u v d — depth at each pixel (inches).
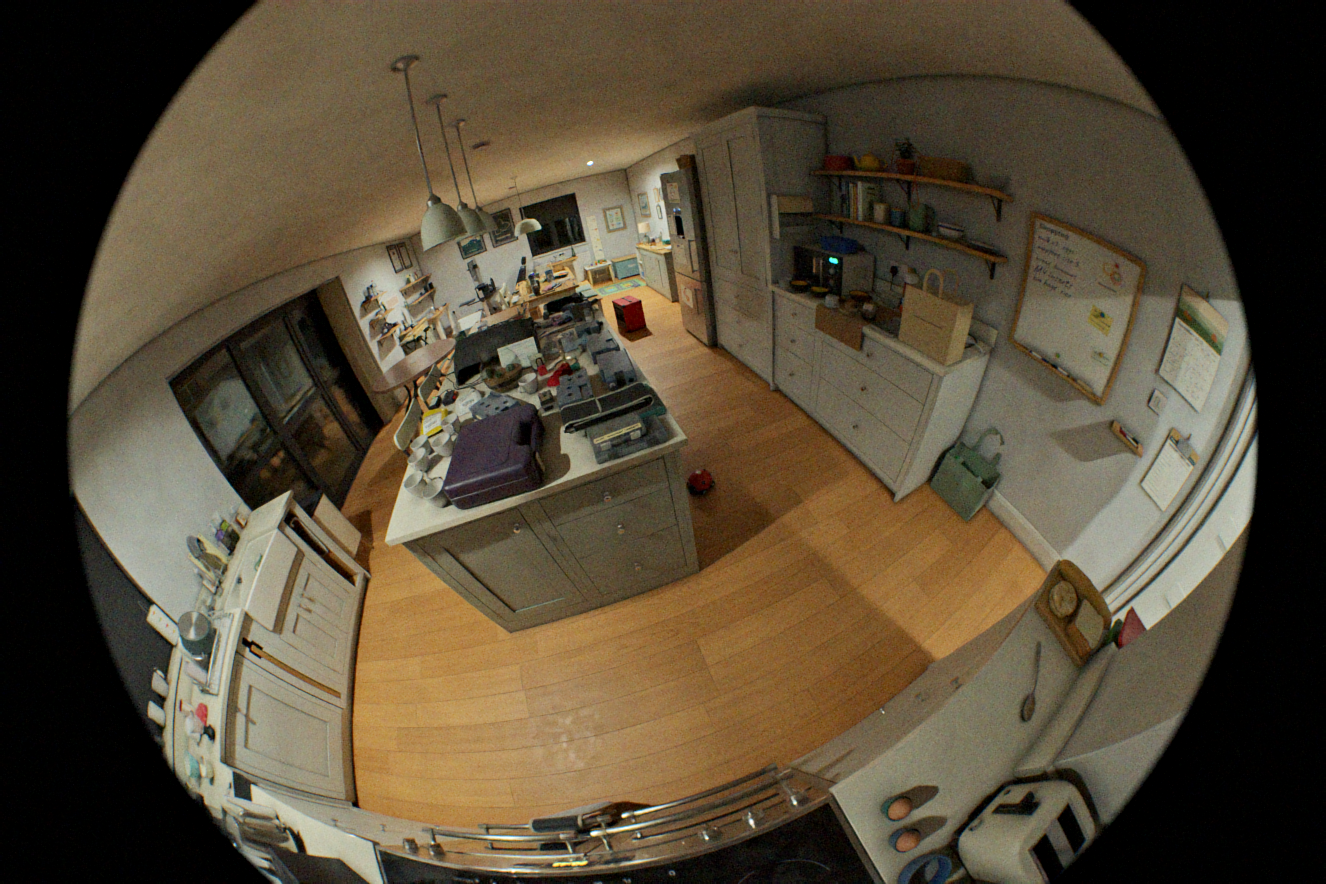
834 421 83.40
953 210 44.05
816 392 87.17
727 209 90.46
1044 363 35.76
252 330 57.57
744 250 92.88
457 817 26.10
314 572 49.58
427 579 70.45
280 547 40.66
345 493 102.96
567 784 34.74
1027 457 45.73
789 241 80.93
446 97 30.55
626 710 45.57
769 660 48.99
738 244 93.93
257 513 44.67
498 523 41.44
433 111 33.82
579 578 53.99
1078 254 21.37
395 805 23.97
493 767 36.14
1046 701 8.85
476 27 15.70
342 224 68.80
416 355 125.21
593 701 47.23
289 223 38.13
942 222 48.27
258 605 28.15
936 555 54.96
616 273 268.76
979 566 49.17
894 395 60.06
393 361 158.23
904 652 42.79
